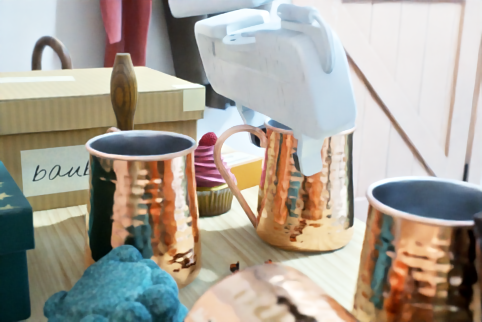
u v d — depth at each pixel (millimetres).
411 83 2359
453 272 322
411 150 2444
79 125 604
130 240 433
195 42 1782
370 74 2244
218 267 498
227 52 535
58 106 590
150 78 710
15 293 404
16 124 575
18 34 1692
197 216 468
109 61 1762
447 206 390
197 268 470
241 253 526
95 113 609
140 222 432
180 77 1852
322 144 486
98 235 443
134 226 432
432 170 2497
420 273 327
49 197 612
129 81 552
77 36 1761
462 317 327
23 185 596
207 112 1996
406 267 330
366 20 2199
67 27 1743
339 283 477
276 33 441
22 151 588
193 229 460
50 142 599
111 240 437
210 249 532
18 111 573
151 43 1859
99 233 442
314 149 486
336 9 2110
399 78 2328
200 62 1800
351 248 542
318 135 433
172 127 657
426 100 2413
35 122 583
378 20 2221
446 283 324
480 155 2561
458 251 320
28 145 590
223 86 565
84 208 622
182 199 445
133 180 426
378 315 345
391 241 335
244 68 507
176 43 1810
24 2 1679
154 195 431
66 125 598
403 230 328
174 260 446
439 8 2327
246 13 539
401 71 2324
